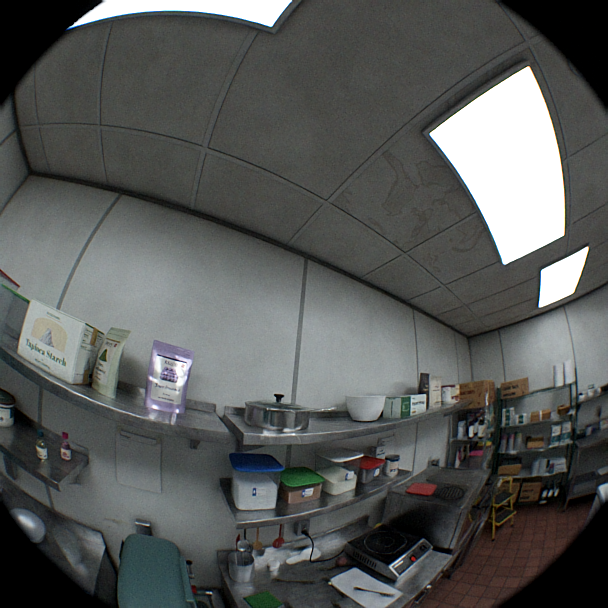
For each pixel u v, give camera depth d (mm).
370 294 1506
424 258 1168
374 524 860
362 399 872
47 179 405
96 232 632
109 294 630
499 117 277
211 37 201
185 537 399
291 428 603
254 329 959
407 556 374
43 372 232
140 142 523
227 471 660
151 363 549
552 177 322
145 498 414
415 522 613
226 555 418
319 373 1065
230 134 580
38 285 393
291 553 550
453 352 2158
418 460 1272
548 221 531
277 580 314
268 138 606
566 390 928
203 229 967
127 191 752
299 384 986
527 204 532
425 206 809
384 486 689
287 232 1109
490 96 227
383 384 1295
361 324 1351
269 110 498
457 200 721
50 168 378
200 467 612
